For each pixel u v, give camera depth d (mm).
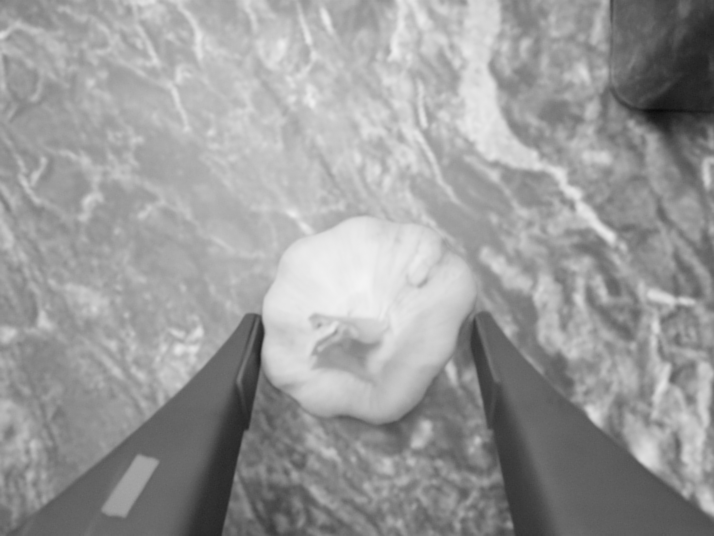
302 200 182
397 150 182
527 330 178
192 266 182
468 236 180
